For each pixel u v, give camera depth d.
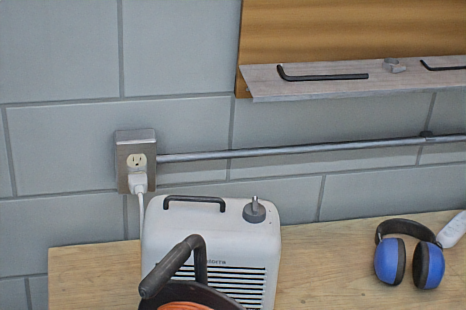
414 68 1.297
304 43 1.272
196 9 1.215
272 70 1.258
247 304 1.178
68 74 1.233
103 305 1.281
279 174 1.453
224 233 1.125
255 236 1.125
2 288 1.469
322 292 1.341
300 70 1.264
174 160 1.344
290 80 1.226
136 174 1.318
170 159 1.342
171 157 1.342
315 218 1.542
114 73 1.250
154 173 1.331
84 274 1.341
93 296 1.297
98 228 1.434
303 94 1.198
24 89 1.231
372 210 1.563
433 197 1.580
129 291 1.313
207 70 1.285
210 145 1.377
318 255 1.423
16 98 1.237
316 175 1.475
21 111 1.253
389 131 1.450
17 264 1.442
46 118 1.271
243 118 1.358
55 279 1.326
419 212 1.597
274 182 1.462
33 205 1.370
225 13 1.230
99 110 1.284
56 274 1.336
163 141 1.350
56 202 1.377
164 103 1.304
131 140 1.290
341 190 1.512
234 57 1.281
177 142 1.358
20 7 1.150
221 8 1.223
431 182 1.553
